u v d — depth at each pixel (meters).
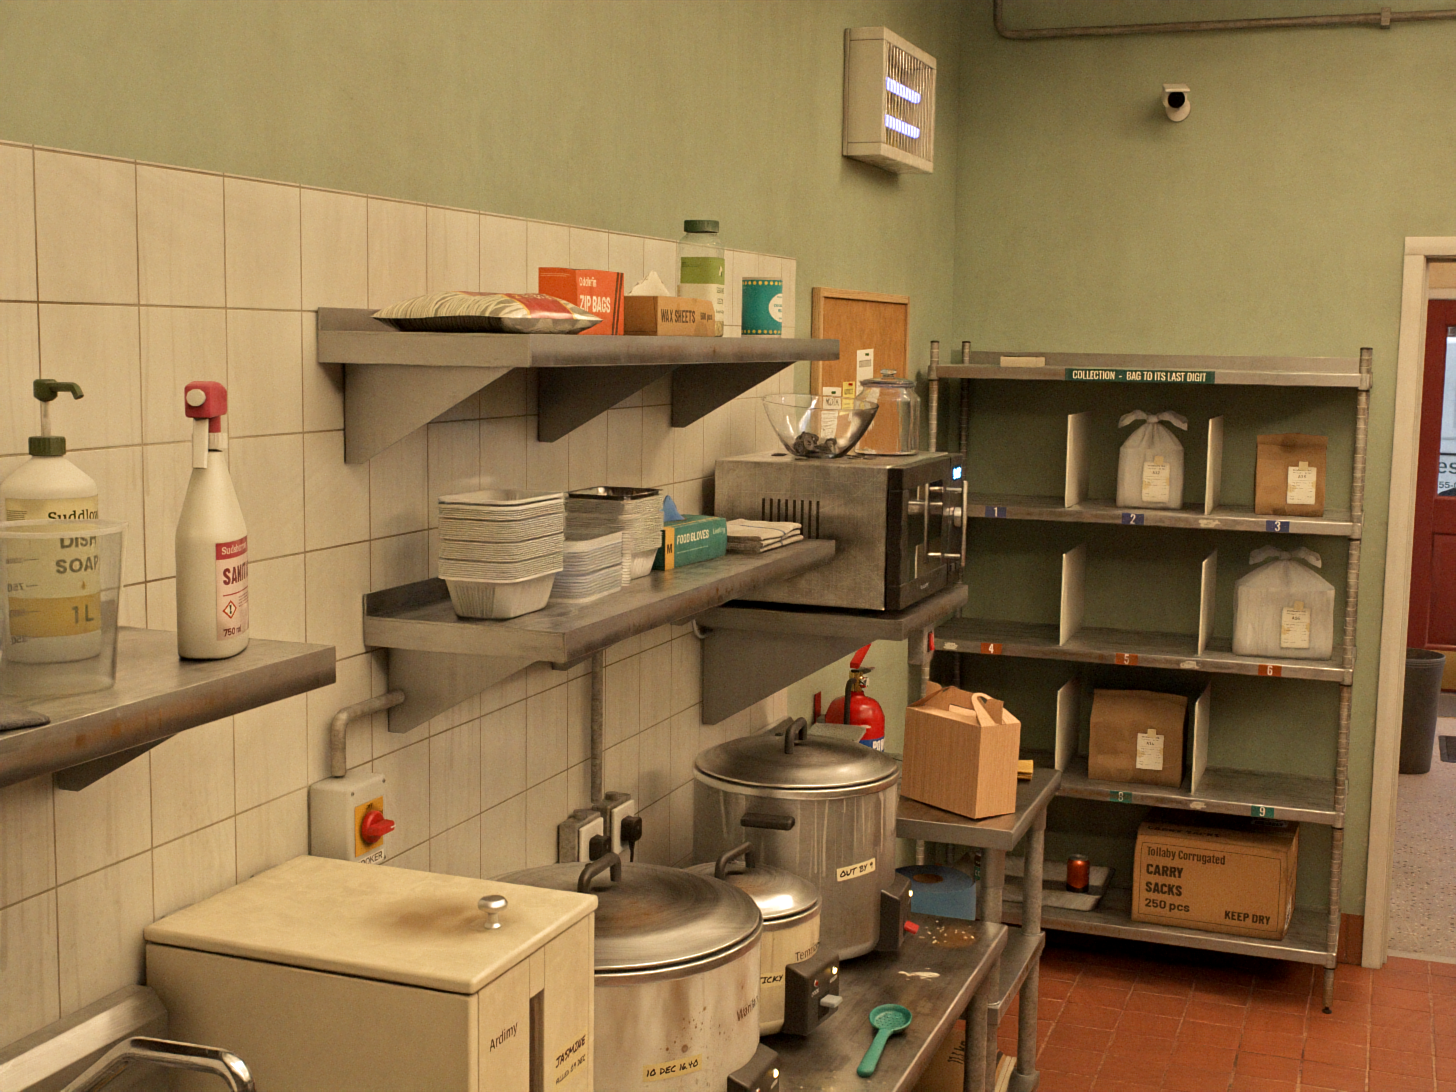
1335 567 5.040
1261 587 4.781
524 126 2.708
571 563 2.488
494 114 2.618
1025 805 3.500
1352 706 5.064
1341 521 4.642
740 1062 2.342
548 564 2.399
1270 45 4.954
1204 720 5.035
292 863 2.184
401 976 1.829
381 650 2.407
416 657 2.400
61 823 1.837
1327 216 4.948
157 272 1.930
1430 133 4.831
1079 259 5.205
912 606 3.506
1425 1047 4.537
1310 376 4.593
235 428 2.075
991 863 3.360
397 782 2.466
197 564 1.683
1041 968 5.065
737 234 3.598
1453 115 4.806
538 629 2.268
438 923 1.968
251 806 2.147
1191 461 5.152
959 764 3.413
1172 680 5.239
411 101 2.399
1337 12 4.883
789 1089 2.580
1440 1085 4.305
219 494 1.703
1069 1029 4.619
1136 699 4.999
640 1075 2.233
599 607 2.459
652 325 2.701
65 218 1.792
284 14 2.119
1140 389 5.182
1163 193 5.100
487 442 2.655
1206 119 5.036
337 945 1.893
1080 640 5.031
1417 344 4.890
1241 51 4.983
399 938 1.918
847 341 4.307
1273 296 5.022
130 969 1.953
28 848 1.794
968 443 5.382
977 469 5.381
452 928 1.953
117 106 1.855
